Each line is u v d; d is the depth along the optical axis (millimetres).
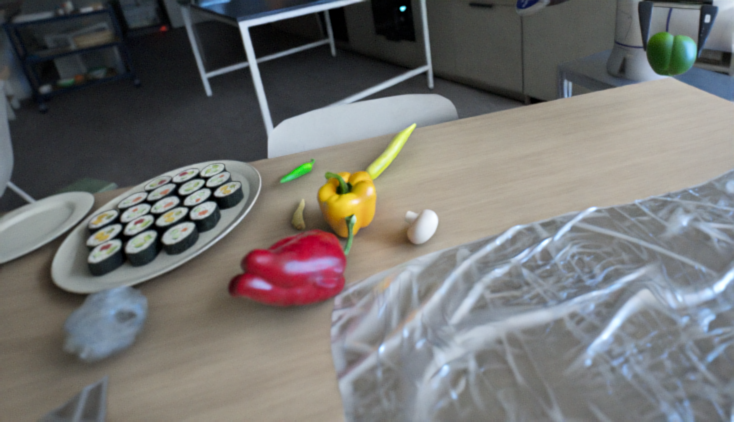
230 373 374
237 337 409
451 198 592
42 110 3147
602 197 562
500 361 361
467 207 569
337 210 497
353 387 352
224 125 2612
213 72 3161
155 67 4253
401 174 665
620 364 349
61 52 3251
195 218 556
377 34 3476
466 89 2812
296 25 4836
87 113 3082
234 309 442
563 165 645
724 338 362
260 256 389
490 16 2424
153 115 2907
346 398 344
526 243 493
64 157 2384
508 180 621
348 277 469
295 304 403
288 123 811
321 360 378
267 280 385
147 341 415
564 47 2095
